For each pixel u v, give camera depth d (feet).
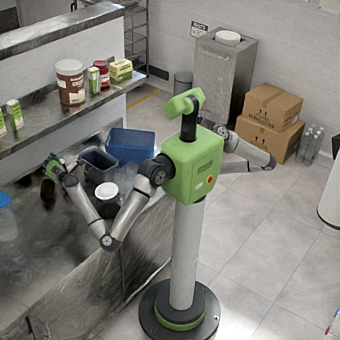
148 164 6.191
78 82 6.707
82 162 6.534
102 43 7.698
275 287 10.312
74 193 6.333
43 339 6.955
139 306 9.360
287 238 11.549
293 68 13.562
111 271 7.907
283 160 13.826
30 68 6.630
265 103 13.134
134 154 8.657
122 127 9.153
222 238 11.307
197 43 13.135
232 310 9.717
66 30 6.862
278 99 13.317
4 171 7.083
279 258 10.999
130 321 9.250
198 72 13.699
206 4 13.916
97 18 7.303
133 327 9.153
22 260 6.494
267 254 11.058
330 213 11.867
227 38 13.135
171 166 6.331
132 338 8.964
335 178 11.281
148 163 6.207
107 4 7.727
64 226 7.083
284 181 13.333
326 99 13.551
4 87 6.386
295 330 9.500
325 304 10.094
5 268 6.356
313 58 13.052
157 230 8.643
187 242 7.621
